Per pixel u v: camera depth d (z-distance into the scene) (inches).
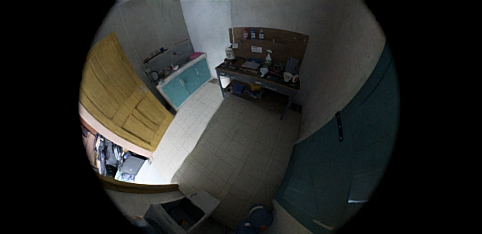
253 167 46.91
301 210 12.23
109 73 15.32
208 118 72.46
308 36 34.75
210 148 56.12
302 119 60.72
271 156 50.22
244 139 59.46
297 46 42.85
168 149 54.18
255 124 66.42
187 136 62.12
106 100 15.77
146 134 45.22
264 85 50.91
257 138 59.21
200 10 48.74
